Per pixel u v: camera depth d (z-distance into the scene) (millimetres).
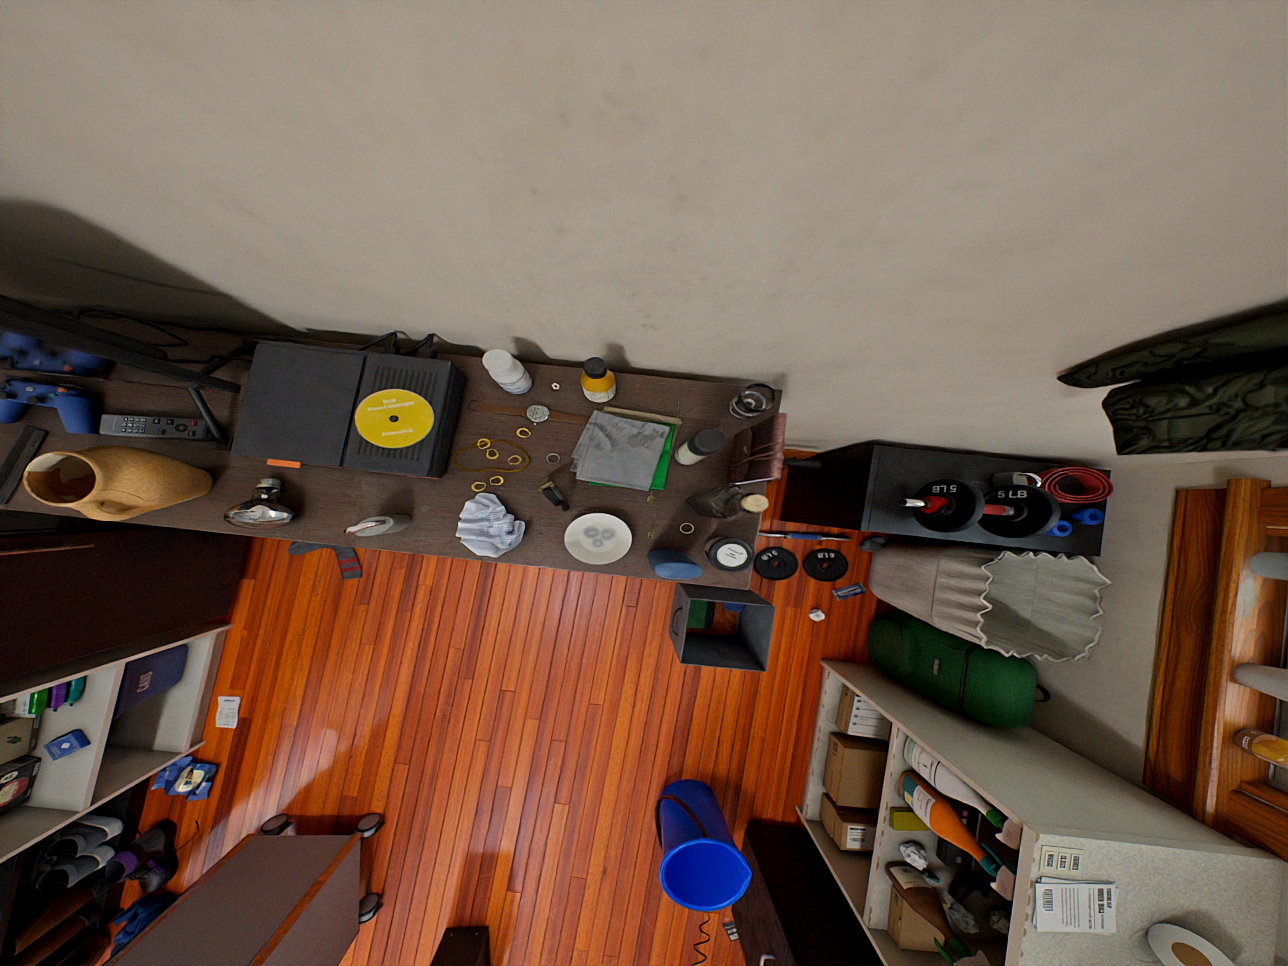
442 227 336
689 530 587
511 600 1371
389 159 270
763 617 1168
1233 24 157
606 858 1327
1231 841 677
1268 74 172
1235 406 334
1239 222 248
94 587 961
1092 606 928
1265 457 754
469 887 1322
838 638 1365
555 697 1354
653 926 1316
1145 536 903
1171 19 158
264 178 301
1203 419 353
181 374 462
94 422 582
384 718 1350
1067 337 404
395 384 536
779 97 203
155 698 1286
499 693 1355
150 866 1260
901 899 923
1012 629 1081
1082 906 632
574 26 182
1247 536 737
